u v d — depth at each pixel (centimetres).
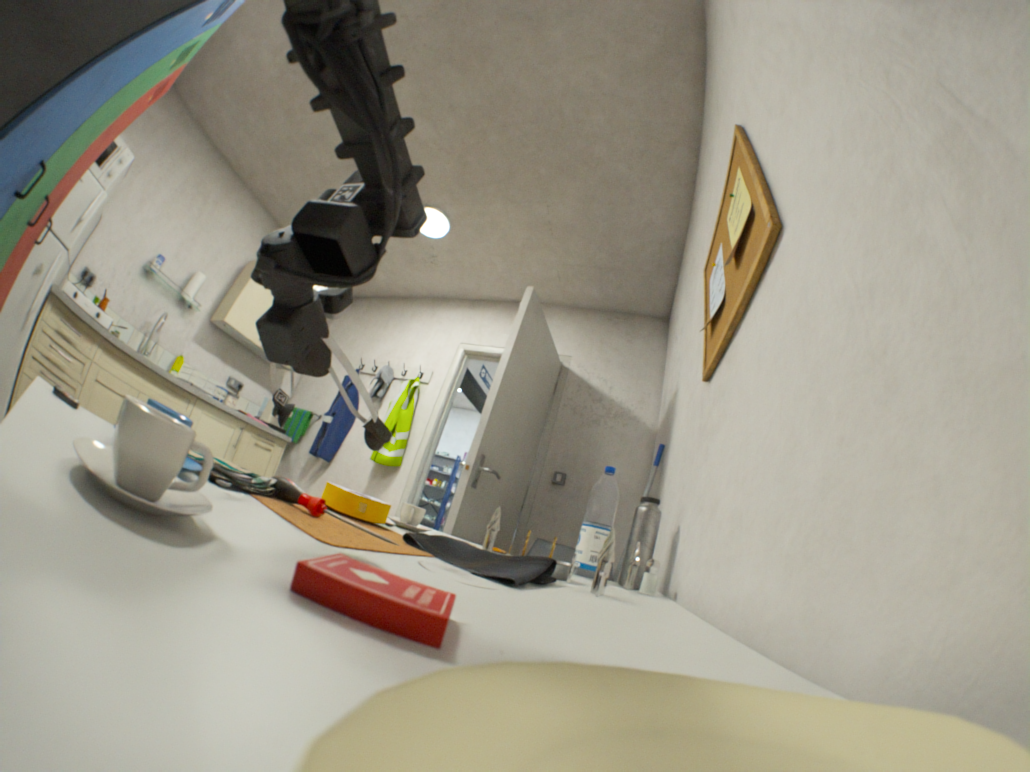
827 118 18.7
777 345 39.9
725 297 67.4
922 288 12.0
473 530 147.7
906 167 9.8
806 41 14.0
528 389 186.0
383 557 35.1
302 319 28.0
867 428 18.9
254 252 214.2
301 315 27.7
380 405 257.0
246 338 208.2
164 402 133.8
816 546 22.8
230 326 192.7
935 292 10.6
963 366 8.5
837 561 19.0
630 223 169.9
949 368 9.9
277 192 191.4
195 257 165.3
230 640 7.8
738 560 39.9
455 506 133.9
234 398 204.8
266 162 162.3
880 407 17.4
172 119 88.5
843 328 23.4
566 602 40.9
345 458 245.0
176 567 9.8
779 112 30.9
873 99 9.5
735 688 11.8
